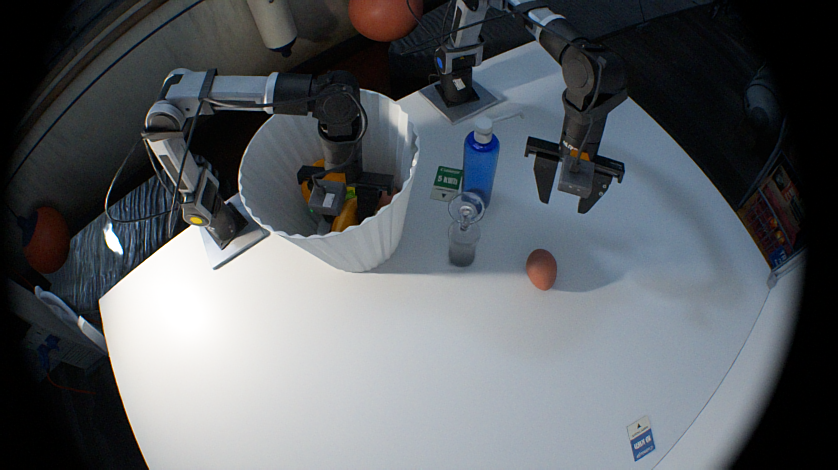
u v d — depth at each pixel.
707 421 0.446
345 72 0.483
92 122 1.066
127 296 0.755
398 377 0.635
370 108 0.613
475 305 0.680
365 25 1.415
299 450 0.582
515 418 0.578
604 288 0.663
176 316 0.721
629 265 0.676
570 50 0.387
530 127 0.854
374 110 0.613
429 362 0.642
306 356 0.665
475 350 0.643
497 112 0.883
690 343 0.578
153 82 1.171
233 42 1.295
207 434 0.598
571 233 0.723
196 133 1.787
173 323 0.714
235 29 1.239
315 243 0.508
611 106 0.395
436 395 0.614
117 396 0.915
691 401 0.521
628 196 0.746
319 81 0.452
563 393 0.586
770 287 0.572
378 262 0.716
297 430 0.601
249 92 0.432
